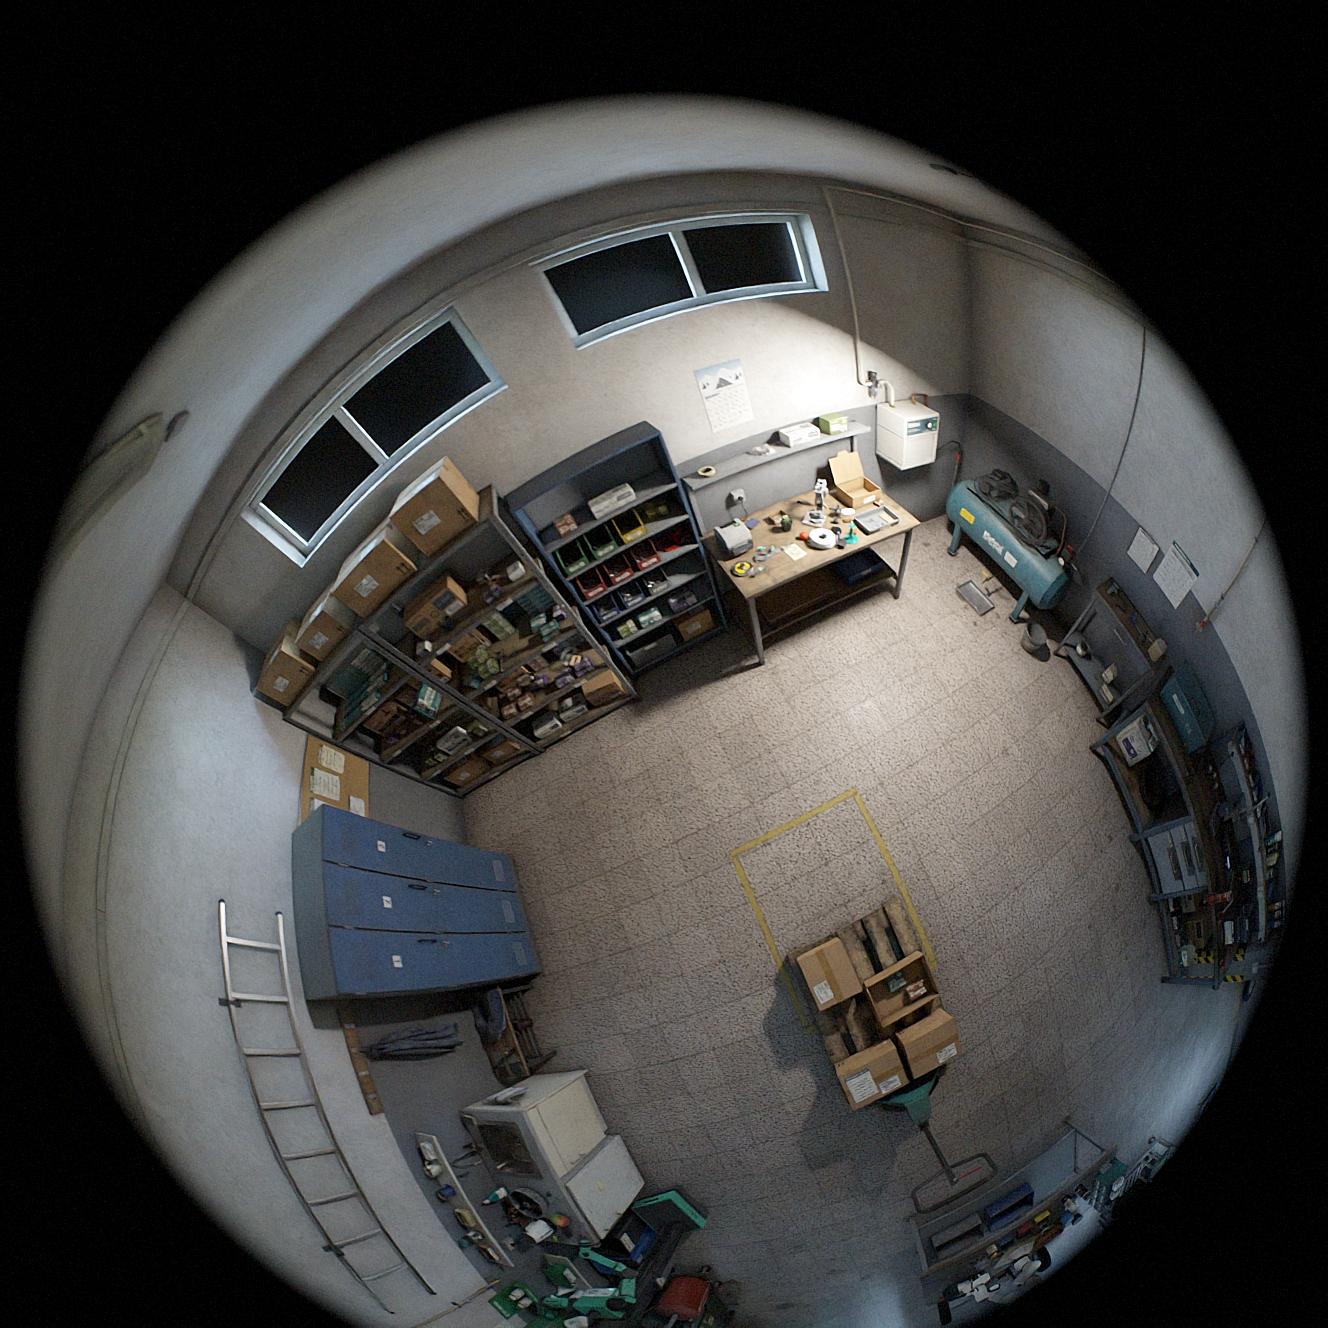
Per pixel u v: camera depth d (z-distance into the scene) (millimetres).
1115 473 839
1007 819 2062
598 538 2239
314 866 1449
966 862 2092
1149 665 1142
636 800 3025
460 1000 2306
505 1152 1550
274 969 1126
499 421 1472
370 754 2627
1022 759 2137
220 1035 584
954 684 2511
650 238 778
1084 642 1904
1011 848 1986
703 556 2493
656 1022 2377
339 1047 1224
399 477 1470
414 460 1436
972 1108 1351
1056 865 1786
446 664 2656
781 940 2350
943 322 1107
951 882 2089
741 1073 2069
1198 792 739
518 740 3171
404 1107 1314
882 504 2248
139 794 619
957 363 1433
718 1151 1841
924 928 2054
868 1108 1677
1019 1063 1345
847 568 2869
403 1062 1545
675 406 1717
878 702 2681
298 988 1209
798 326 1308
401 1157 1018
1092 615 1794
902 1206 1110
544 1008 2636
